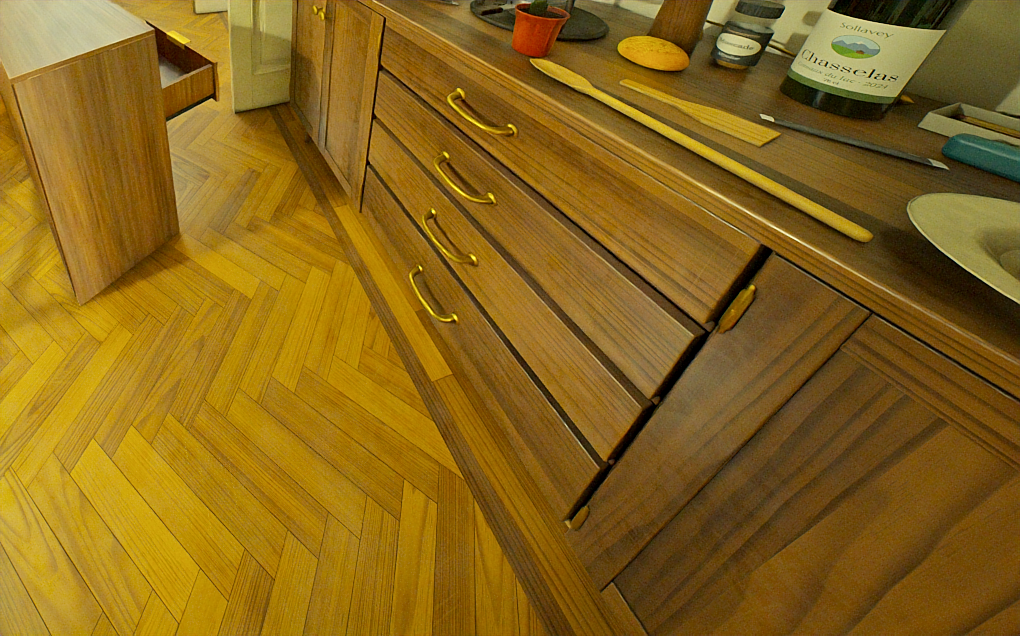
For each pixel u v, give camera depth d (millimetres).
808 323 311
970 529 256
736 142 408
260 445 770
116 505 705
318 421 800
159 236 1172
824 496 315
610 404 470
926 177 357
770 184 345
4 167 1536
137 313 1009
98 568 642
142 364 905
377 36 881
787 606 344
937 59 467
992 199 312
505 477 717
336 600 605
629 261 432
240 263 1124
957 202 312
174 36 1350
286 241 1184
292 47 1468
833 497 311
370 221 1019
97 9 1109
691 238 376
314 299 1023
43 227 1267
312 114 1354
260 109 1828
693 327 391
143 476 737
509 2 743
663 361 411
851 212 326
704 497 393
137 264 1135
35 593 622
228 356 912
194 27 2801
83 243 982
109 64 896
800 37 565
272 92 1817
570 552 637
